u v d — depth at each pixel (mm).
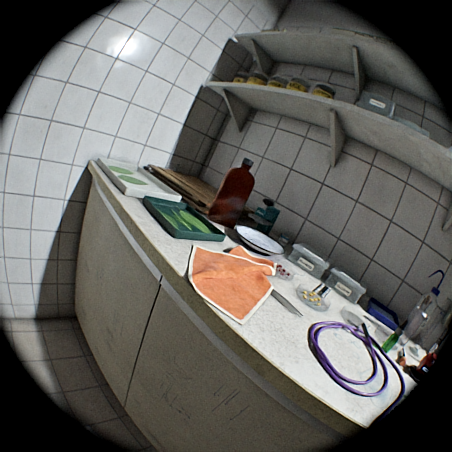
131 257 498
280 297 384
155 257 379
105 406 609
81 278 811
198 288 316
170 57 730
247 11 773
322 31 746
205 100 976
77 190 762
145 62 676
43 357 625
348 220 718
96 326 692
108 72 603
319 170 795
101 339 664
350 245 707
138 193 576
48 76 436
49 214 703
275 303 373
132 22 519
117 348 566
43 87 447
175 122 936
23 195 578
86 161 736
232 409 290
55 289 844
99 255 648
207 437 318
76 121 623
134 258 489
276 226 898
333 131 622
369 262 655
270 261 499
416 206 550
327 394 190
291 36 631
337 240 739
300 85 682
